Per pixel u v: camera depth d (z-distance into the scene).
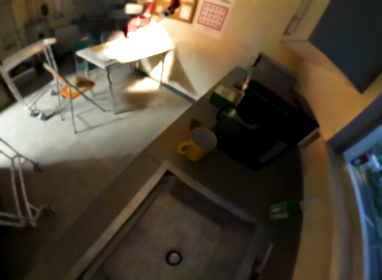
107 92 1.821
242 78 1.106
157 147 0.442
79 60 2.288
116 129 1.470
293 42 0.480
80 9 1.798
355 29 0.125
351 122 0.253
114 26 2.671
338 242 0.119
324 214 0.218
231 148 0.467
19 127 0.994
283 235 0.299
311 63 0.707
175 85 2.096
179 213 0.486
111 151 1.288
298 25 0.448
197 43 1.453
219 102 0.650
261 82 0.288
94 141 1.293
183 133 0.510
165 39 1.620
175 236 0.423
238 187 0.422
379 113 0.154
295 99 0.291
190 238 0.430
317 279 0.103
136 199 0.322
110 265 0.289
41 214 0.657
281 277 0.182
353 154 0.267
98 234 0.235
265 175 0.482
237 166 0.477
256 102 0.309
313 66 0.663
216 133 0.493
